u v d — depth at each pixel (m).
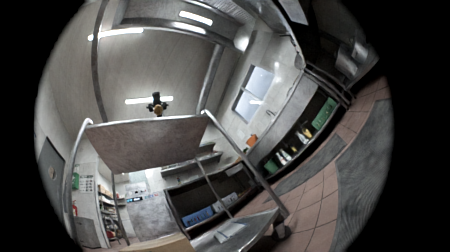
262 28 1.514
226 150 3.122
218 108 3.600
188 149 0.771
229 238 0.273
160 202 1.030
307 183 0.560
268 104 2.090
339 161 0.311
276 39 1.472
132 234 1.578
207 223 1.437
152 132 0.487
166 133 0.547
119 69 1.282
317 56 0.892
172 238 0.242
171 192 1.416
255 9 0.857
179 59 1.911
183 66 2.082
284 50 1.438
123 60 1.220
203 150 2.702
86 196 0.617
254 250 0.252
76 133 1.079
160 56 1.641
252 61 2.172
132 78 1.599
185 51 1.838
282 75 1.667
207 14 1.088
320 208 0.208
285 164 1.441
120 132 0.368
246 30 1.376
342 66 0.305
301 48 0.594
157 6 0.631
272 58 1.730
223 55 2.337
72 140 0.985
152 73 1.805
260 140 1.779
